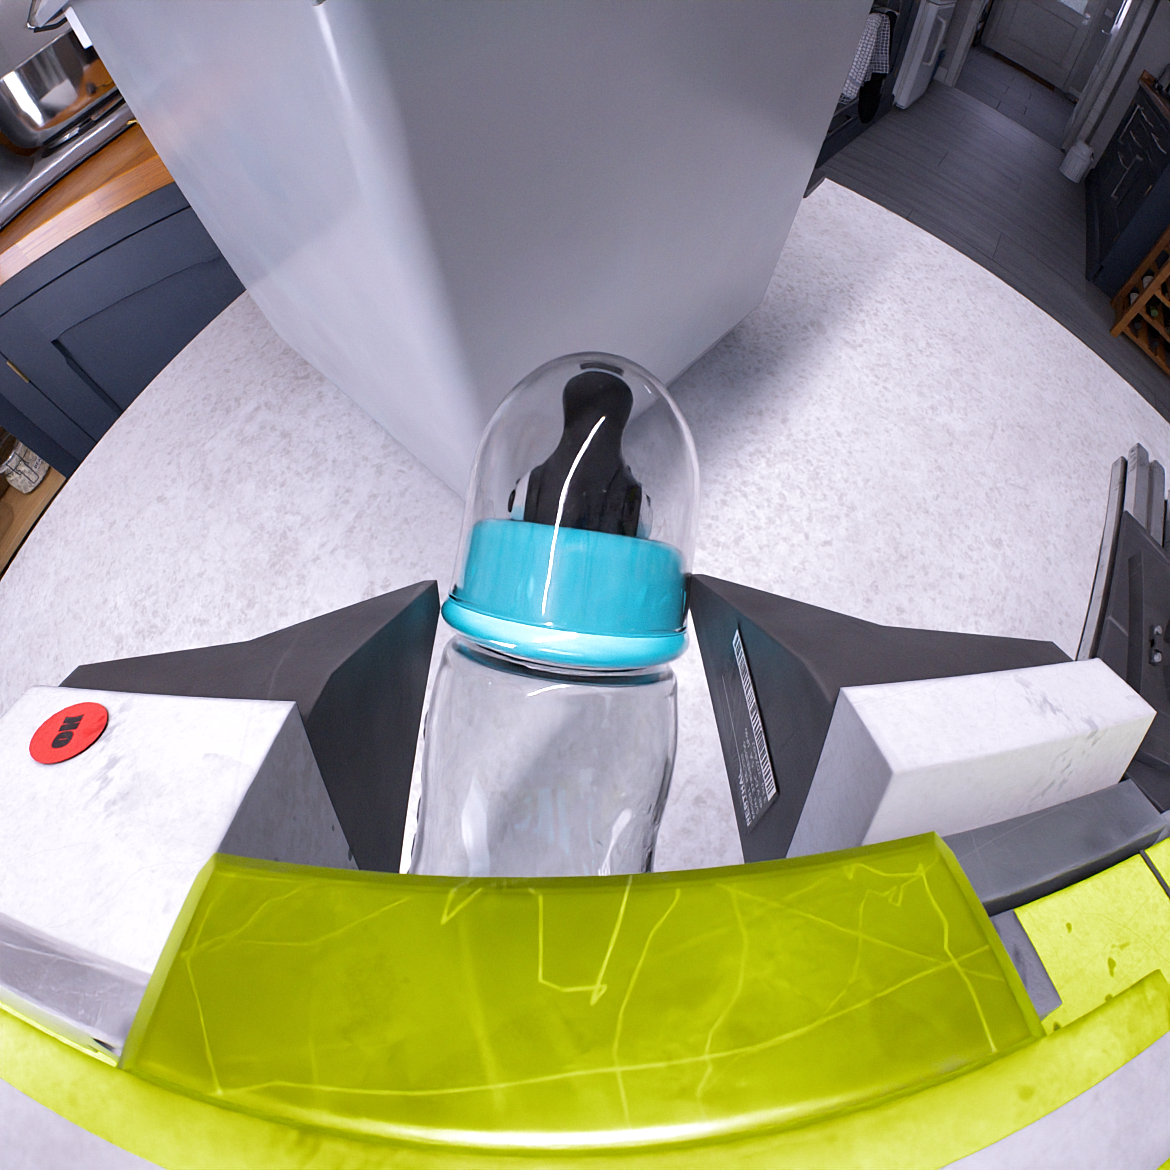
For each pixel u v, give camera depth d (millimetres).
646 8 98
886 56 1200
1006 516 343
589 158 137
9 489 750
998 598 323
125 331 573
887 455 359
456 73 86
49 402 602
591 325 214
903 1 1236
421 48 76
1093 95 1617
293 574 339
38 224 352
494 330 170
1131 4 844
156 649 325
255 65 81
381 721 71
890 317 404
